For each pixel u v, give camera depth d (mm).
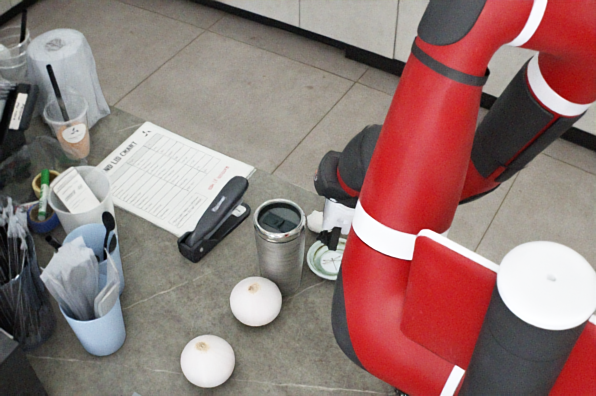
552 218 2652
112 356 1208
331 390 1171
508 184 2769
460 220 2643
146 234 1392
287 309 1278
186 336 1238
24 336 1204
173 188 1469
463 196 1037
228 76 3210
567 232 2606
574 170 2826
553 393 657
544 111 818
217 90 3142
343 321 838
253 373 1191
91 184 1476
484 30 658
